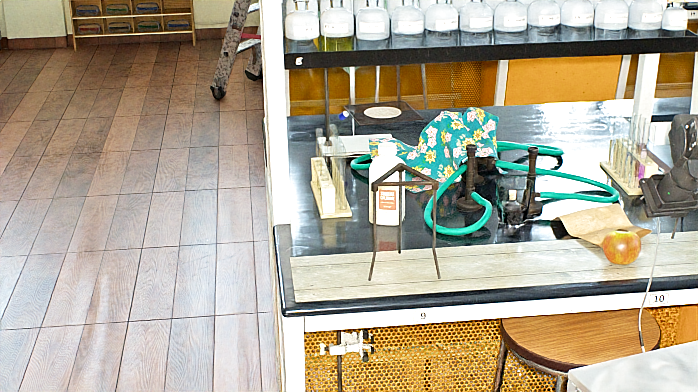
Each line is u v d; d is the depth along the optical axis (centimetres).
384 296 185.6
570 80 442.4
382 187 212.4
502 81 438.1
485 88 464.7
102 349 324.2
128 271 377.0
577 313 208.8
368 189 235.4
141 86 615.4
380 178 186.2
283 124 210.7
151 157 494.9
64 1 707.2
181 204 437.8
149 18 718.4
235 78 629.0
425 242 207.5
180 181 463.6
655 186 175.8
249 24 729.1
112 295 359.1
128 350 323.5
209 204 437.2
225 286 364.5
